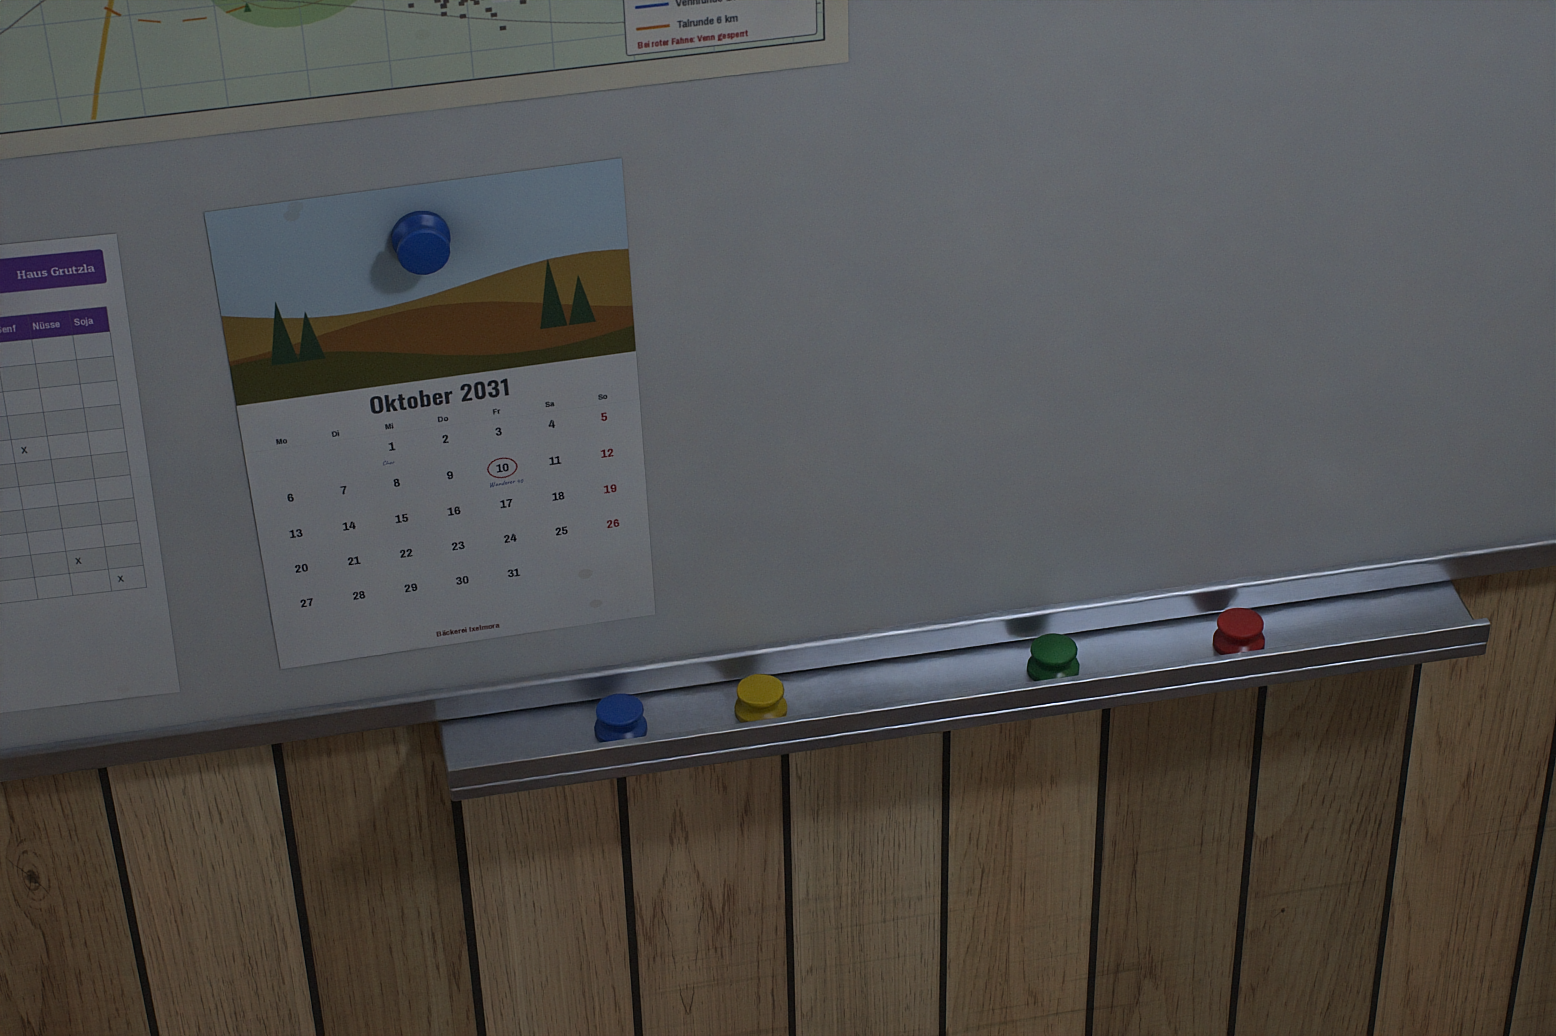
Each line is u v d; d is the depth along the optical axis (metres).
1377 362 1.806
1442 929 2.118
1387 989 2.143
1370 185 1.732
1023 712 1.832
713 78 1.620
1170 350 1.774
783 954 2.020
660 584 1.807
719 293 1.698
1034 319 1.745
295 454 1.709
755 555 1.807
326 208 1.623
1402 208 1.745
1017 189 1.693
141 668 1.775
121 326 1.642
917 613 1.854
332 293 1.654
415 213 1.632
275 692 1.803
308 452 1.710
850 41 1.621
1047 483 1.814
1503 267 1.782
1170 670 1.833
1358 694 1.977
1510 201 1.756
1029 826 1.993
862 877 1.993
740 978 2.026
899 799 1.959
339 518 1.739
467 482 1.740
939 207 1.690
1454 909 2.108
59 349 1.644
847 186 1.672
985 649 1.872
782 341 1.723
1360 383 1.812
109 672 1.773
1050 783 1.974
